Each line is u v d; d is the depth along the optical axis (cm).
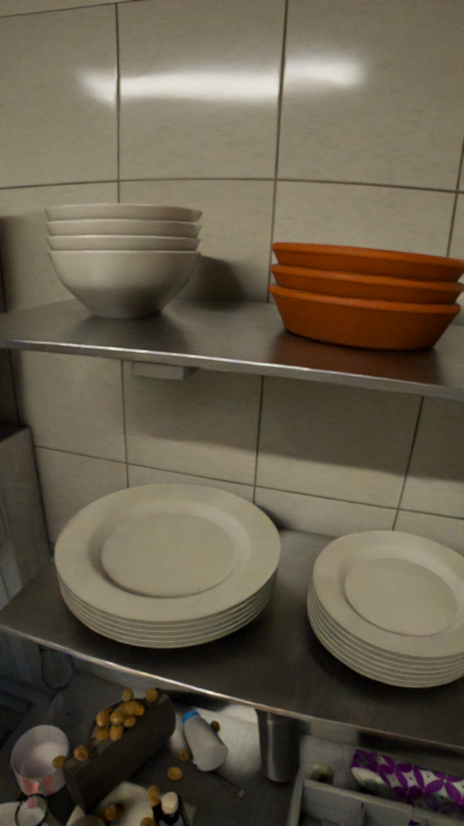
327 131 45.5
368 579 49.0
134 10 45.3
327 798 63.9
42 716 81.4
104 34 47.0
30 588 51.2
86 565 48.0
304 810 66.9
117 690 88.8
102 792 64.1
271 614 50.1
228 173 50.0
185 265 38.4
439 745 35.5
